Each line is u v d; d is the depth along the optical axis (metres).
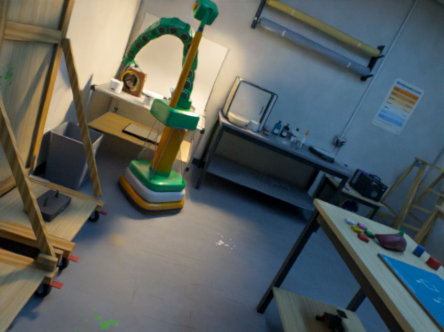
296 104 3.592
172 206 2.469
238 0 3.205
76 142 2.070
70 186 2.195
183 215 2.556
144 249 1.959
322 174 3.904
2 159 1.554
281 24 3.292
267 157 3.811
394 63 3.451
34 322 1.251
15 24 1.221
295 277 2.372
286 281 2.272
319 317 1.640
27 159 1.836
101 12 2.266
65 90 2.168
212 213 2.801
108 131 2.703
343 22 3.295
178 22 2.036
